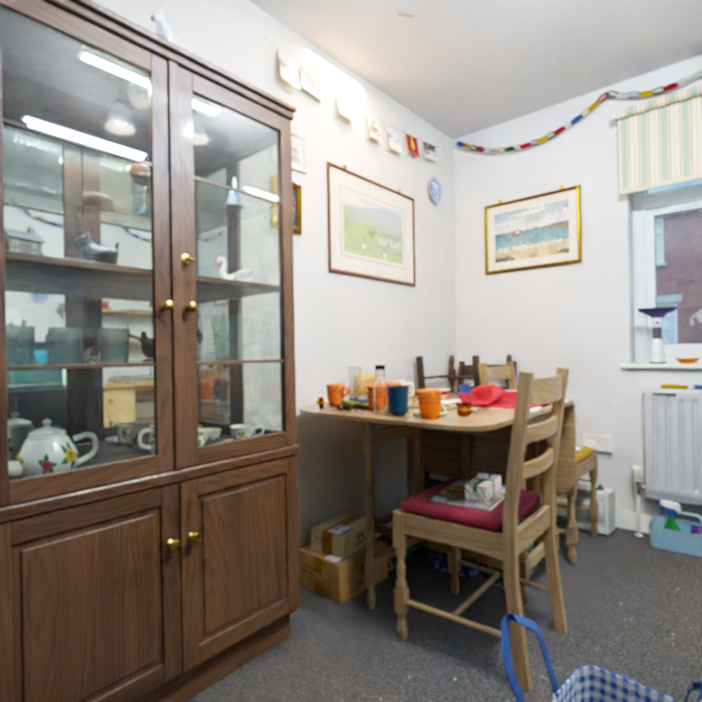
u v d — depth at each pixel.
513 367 2.699
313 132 2.183
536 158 2.836
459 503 1.520
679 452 2.302
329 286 2.251
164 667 1.237
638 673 1.406
